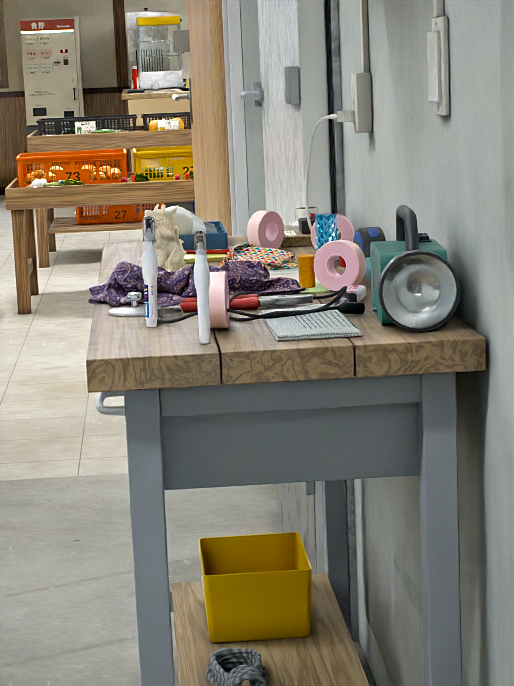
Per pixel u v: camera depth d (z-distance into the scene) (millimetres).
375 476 1936
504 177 1732
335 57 3045
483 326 1881
